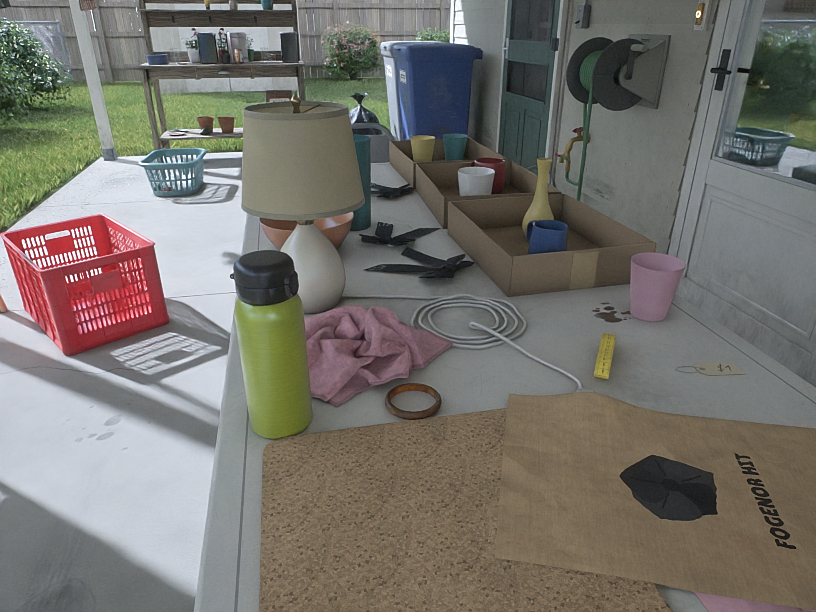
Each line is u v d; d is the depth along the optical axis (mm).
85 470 1699
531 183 1529
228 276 3003
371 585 487
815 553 520
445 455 634
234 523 554
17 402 2004
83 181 4819
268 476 605
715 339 876
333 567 503
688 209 2584
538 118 3986
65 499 1595
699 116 2492
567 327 911
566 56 3602
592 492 582
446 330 902
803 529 544
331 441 655
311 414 690
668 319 935
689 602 478
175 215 3961
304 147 805
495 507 566
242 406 723
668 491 589
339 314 846
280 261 598
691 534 539
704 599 480
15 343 2375
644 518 555
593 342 868
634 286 919
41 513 1550
